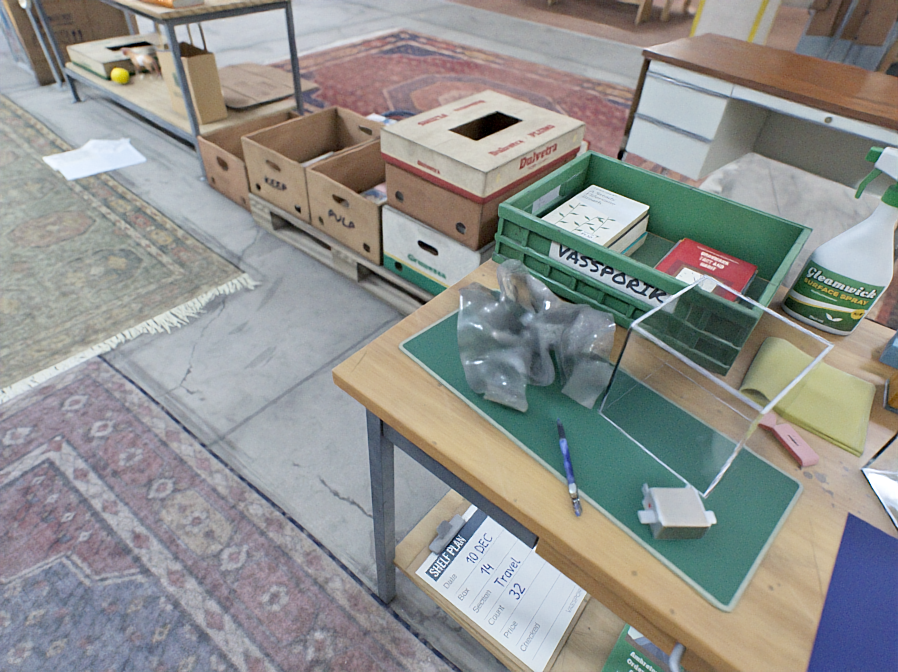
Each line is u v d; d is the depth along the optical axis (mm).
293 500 1409
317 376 1738
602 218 902
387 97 3657
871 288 776
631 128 2326
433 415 681
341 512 1392
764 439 679
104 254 2161
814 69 2035
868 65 4259
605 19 5806
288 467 1482
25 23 3228
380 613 1210
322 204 2005
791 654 495
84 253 2159
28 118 3088
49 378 1666
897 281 2317
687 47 2188
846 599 535
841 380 759
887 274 764
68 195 2485
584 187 1061
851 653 498
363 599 1231
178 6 2214
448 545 1129
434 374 729
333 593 1237
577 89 3998
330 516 1382
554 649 991
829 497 621
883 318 2118
